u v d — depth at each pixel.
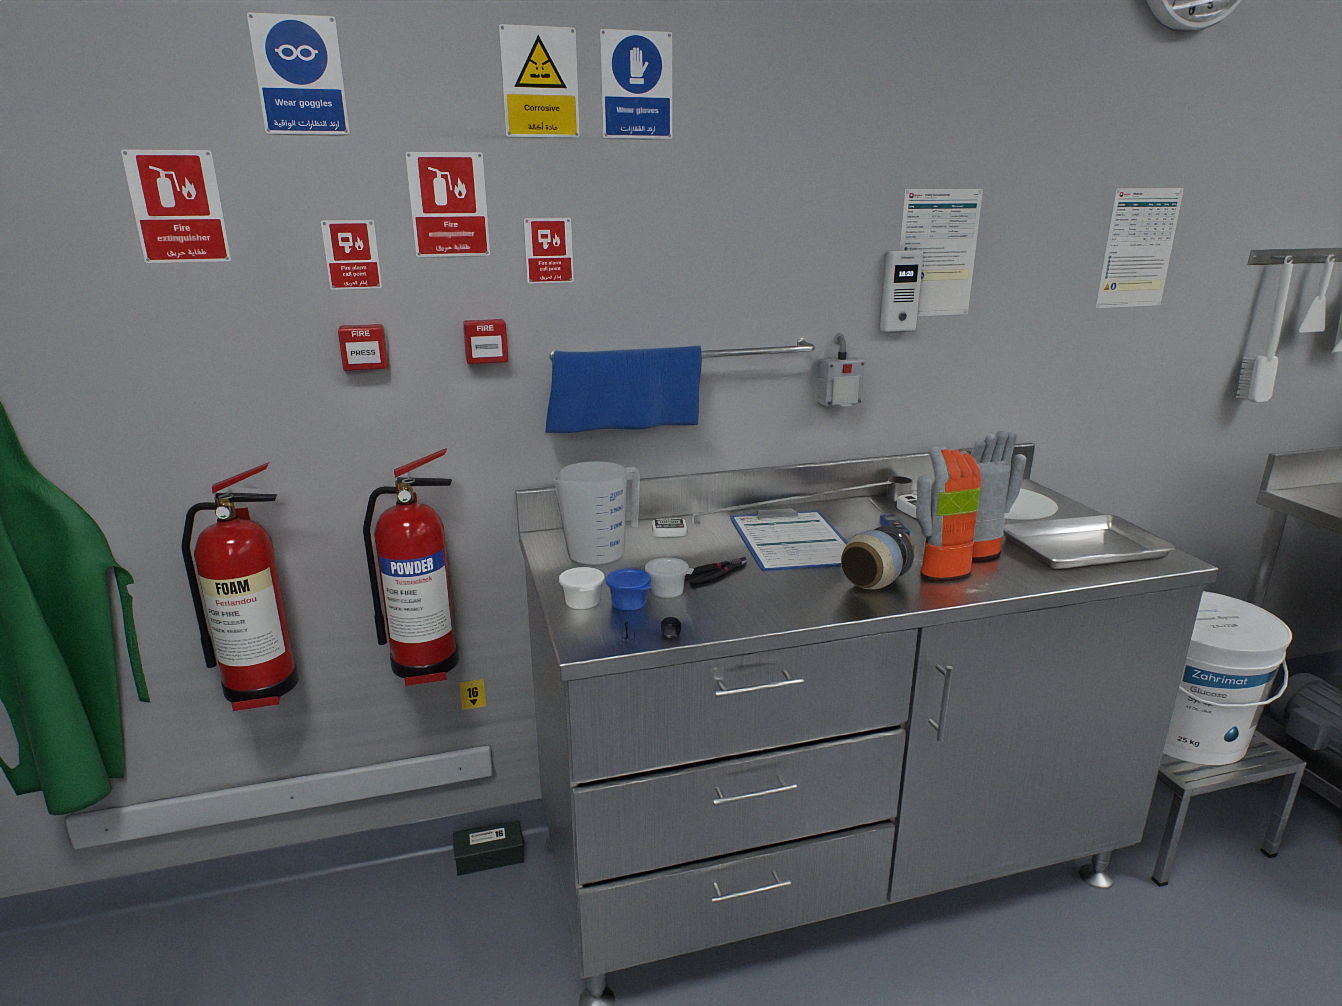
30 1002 1.841
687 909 1.721
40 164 1.525
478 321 1.797
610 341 1.921
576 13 1.675
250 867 2.127
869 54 1.858
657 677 1.506
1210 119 2.146
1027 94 1.990
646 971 1.910
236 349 1.716
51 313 1.608
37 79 1.482
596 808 1.570
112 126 1.534
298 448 1.815
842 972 1.906
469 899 2.105
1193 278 2.300
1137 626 1.795
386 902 2.096
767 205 1.912
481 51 1.653
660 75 1.754
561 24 1.675
